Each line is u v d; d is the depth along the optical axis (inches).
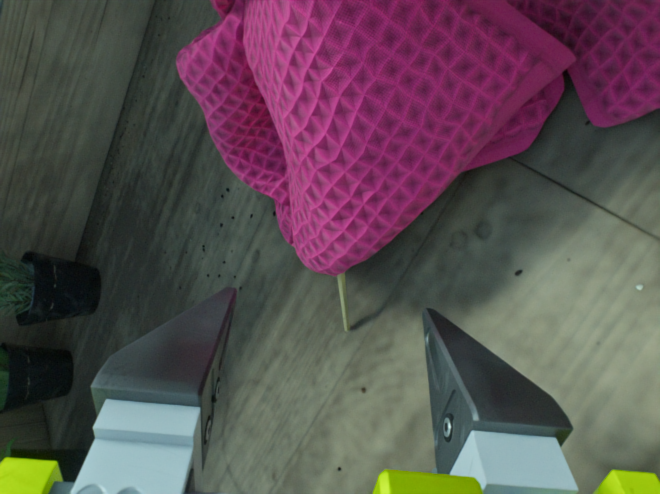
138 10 21.66
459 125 7.11
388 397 10.51
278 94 7.43
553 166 8.39
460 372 5.50
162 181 19.72
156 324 18.96
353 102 6.76
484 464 4.56
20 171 22.76
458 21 6.41
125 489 4.08
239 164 10.76
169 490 4.12
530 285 8.49
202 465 5.27
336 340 11.80
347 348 11.51
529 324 8.44
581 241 7.95
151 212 20.23
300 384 12.60
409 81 6.60
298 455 12.42
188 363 4.97
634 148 7.51
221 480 14.81
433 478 4.14
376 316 10.95
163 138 20.05
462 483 4.14
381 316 10.83
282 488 12.73
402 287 10.50
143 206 20.91
